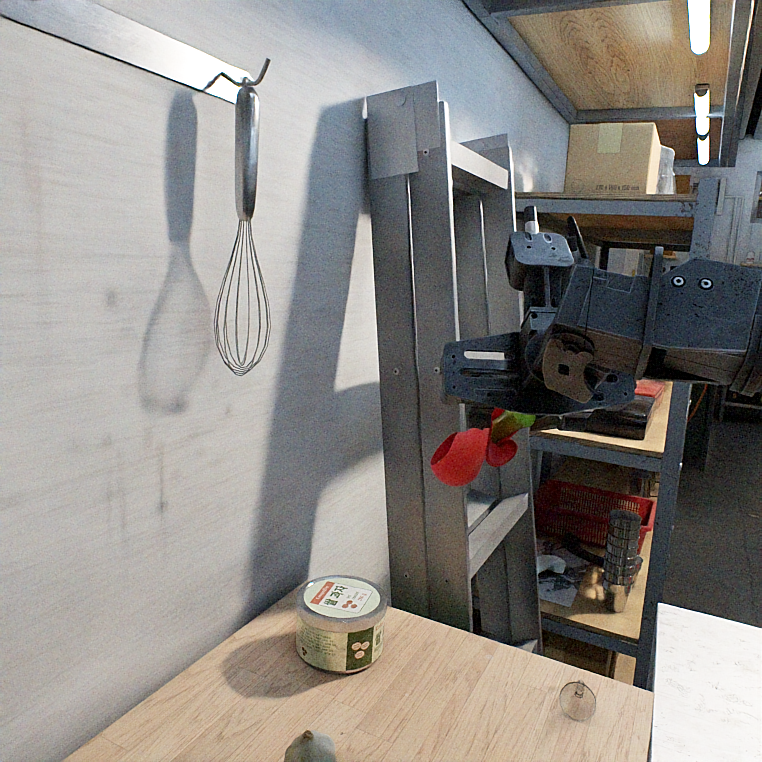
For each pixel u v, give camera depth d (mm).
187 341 680
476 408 515
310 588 785
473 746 637
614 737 663
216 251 703
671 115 1973
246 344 723
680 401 1349
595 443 1439
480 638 823
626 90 1833
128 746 606
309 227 859
